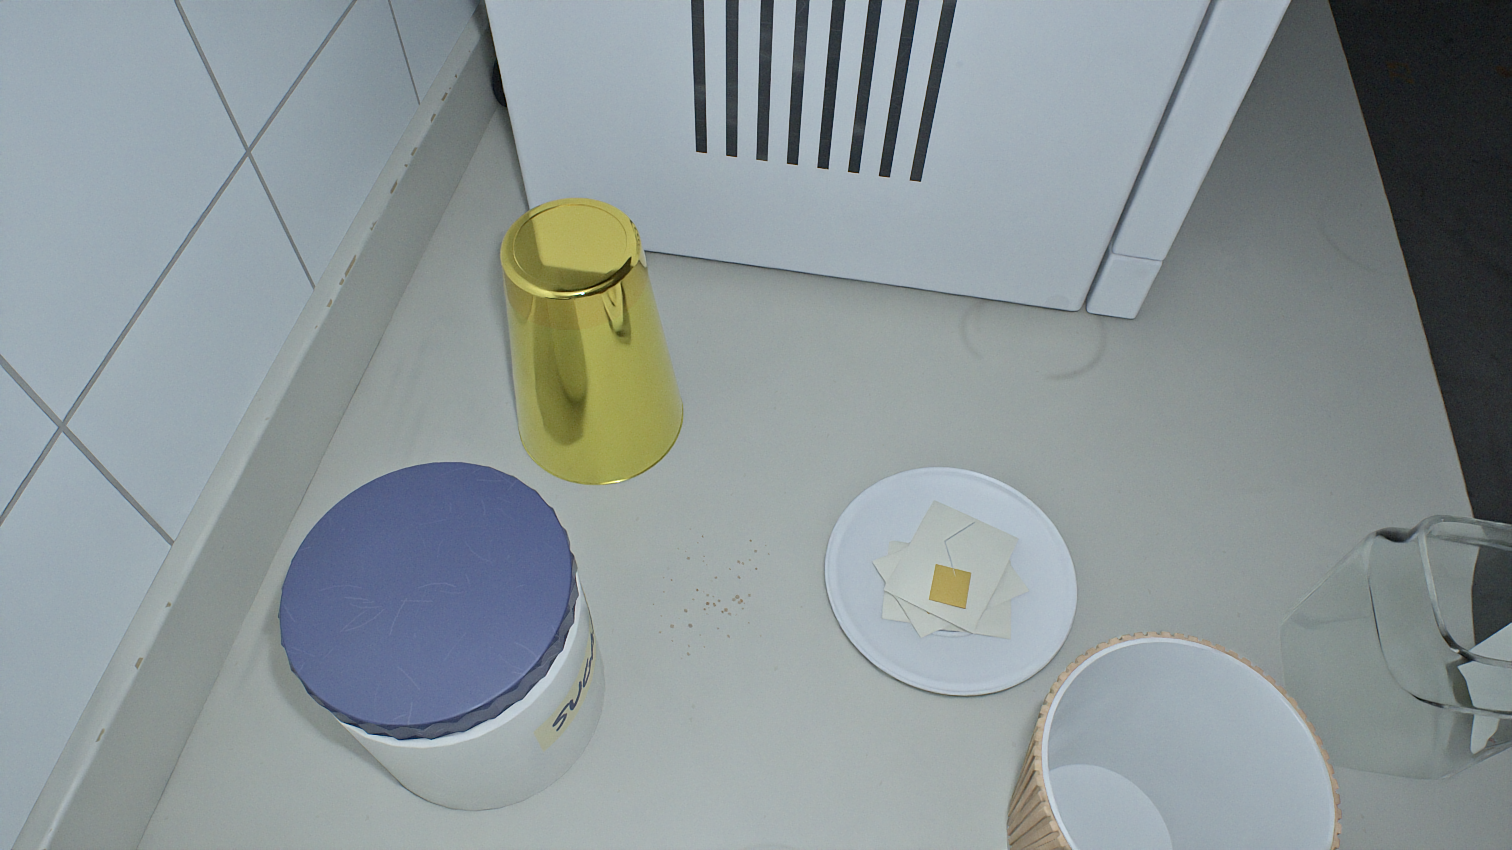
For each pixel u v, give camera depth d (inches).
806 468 20.78
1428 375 22.59
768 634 18.69
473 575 14.22
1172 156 18.79
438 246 24.12
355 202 21.22
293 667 13.38
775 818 16.81
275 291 18.76
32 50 12.35
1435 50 90.10
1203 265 24.37
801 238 22.22
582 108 20.27
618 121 20.40
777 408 21.63
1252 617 19.08
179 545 16.81
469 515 14.76
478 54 25.20
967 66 18.01
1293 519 20.34
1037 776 13.02
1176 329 23.17
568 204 17.75
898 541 19.47
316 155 19.41
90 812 14.89
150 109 14.67
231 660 18.13
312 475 20.26
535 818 16.72
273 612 18.68
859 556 19.09
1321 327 23.33
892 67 18.29
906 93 18.70
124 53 13.95
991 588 18.33
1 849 13.76
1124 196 19.78
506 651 13.59
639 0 18.03
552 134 20.97
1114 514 20.32
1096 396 22.01
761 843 16.58
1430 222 76.85
